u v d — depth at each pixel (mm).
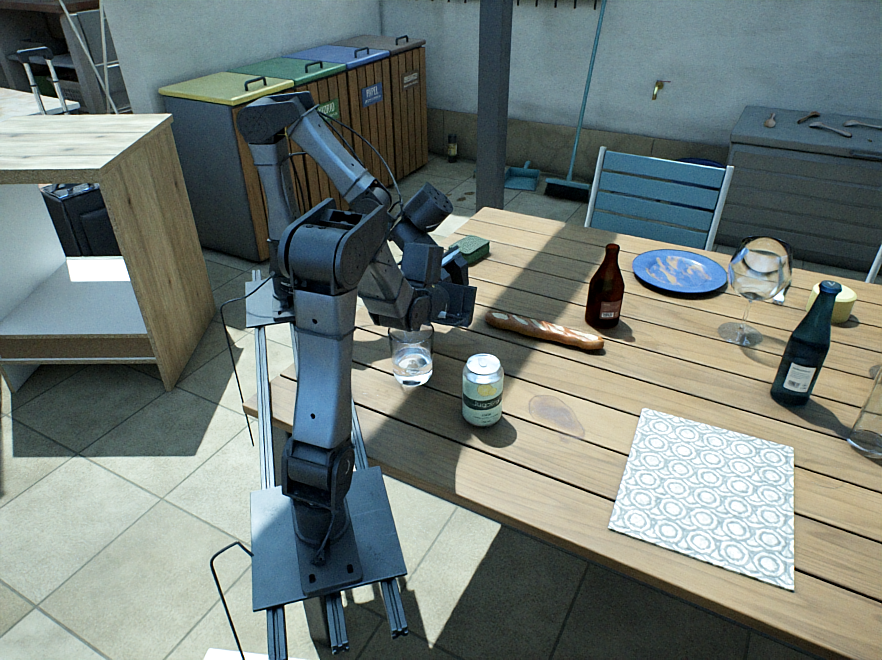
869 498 906
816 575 804
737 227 3170
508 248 1593
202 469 1987
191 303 2507
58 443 2094
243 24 3244
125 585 1645
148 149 2153
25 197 2387
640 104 3703
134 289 2074
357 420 1030
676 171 1885
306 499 784
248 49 3315
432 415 1068
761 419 1049
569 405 1085
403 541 1749
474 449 1007
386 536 830
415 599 1601
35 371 2429
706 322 1296
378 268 781
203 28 3039
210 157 2918
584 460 976
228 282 2997
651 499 904
